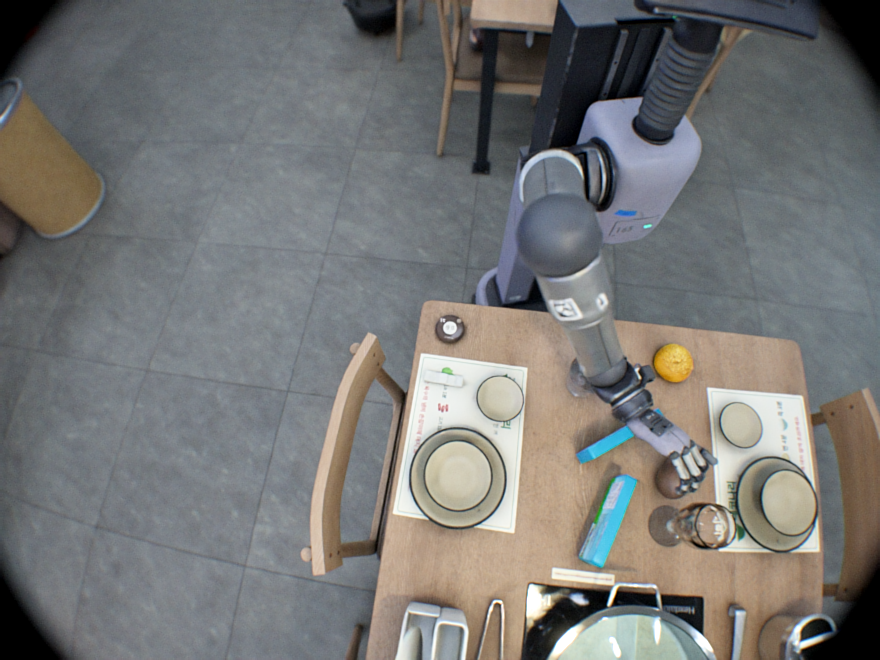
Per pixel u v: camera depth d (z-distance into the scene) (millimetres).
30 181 1637
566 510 739
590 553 661
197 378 1624
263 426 1545
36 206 1737
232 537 1395
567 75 675
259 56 2405
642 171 651
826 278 1720
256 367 1636
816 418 862
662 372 813
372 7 2290
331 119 2155
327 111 2181
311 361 1639
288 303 1741
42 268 1862
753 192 1910
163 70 2412
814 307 1667
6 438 1536
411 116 2144
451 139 2072
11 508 1423
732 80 2236
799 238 1804
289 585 1334
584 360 605
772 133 2067
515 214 1077
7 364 1668
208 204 1963
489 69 1510
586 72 674
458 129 2098
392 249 1830
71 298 1788
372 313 1712
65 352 1683
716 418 792
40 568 1338
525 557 712
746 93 2192
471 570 706
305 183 1990
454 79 1657
